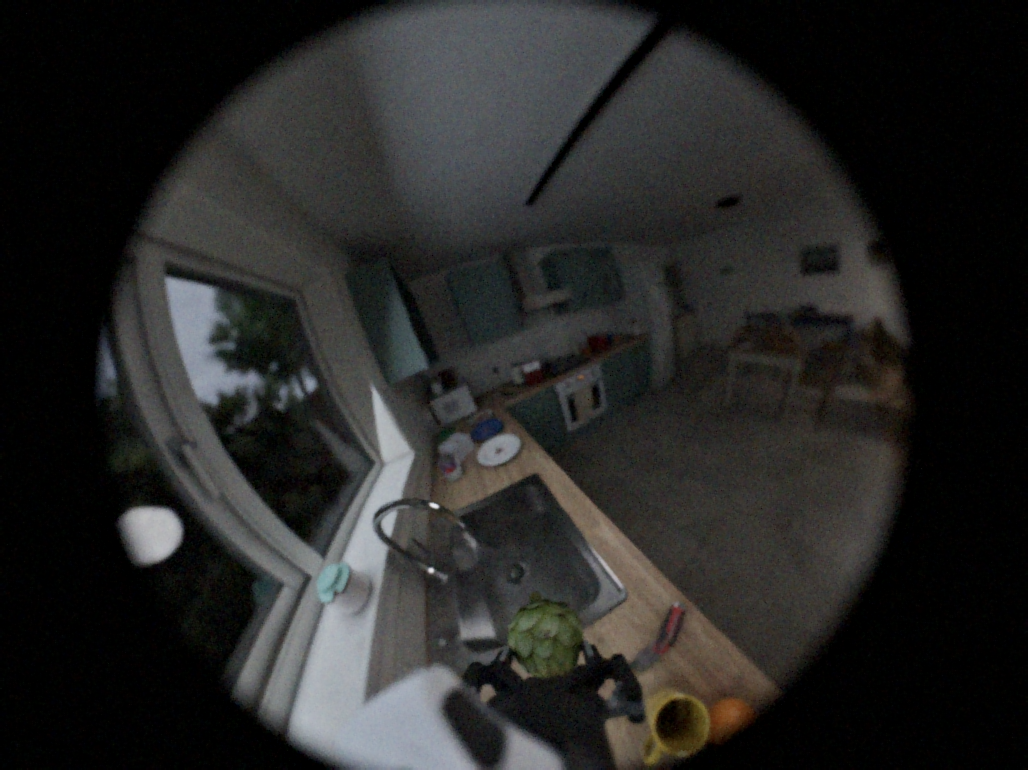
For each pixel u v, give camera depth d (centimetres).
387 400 79.9
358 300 73.5
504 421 125.6
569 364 193.0
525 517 69.5
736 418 113.7
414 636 20.4
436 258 137.3
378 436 77.3
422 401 141.3
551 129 36.3
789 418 68.1
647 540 81.6
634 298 196.1
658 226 155.6
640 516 98.9
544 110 26.7
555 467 70.4
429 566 38.0
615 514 110.1
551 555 50.4
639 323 207.3
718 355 224.2
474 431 123.5
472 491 73.1
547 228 142.6
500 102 22.4
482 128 32.8
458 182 61.2
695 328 273.1
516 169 61.0
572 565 44.5
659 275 177.1
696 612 12.2
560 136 40.3
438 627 24.8
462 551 52.6
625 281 195.2
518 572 47.6
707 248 182.2
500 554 56.3
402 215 69.4
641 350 197.3
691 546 62.1
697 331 277.2
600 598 24.3
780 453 58.9
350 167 28.3
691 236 189.1
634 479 129.1
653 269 171.6
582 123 30.3
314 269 44.8
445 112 22.6
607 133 36.0
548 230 147.4
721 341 238.0
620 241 210.8
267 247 21.6
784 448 58.2
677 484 103.6
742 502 59.9
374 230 69.4
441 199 69.8
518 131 36.7
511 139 40.7
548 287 202.4
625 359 195.8
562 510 50.9
